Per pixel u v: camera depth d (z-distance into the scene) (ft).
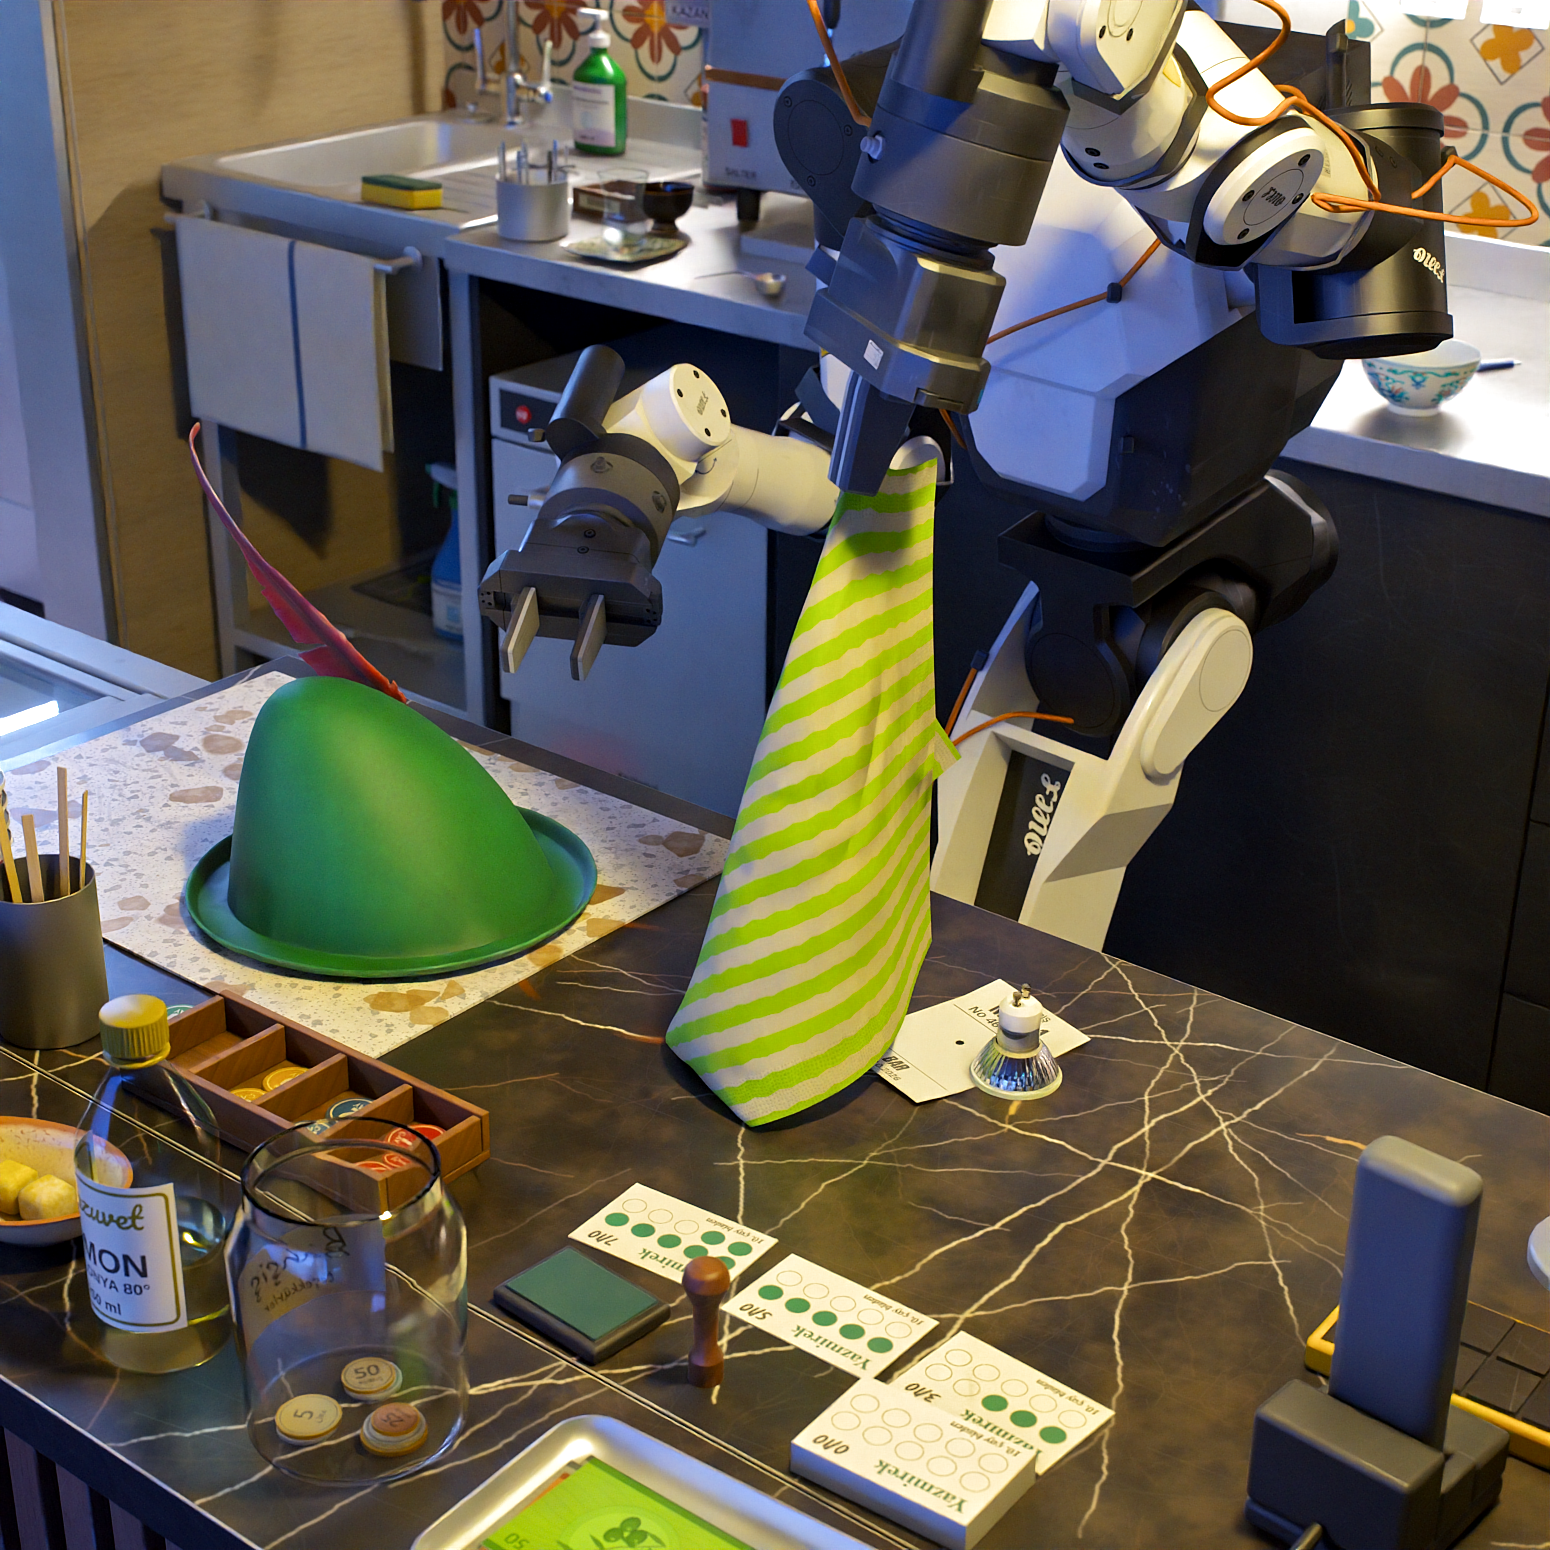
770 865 4.247
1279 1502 3.375
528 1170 4.192
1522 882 8.435
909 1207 4.110
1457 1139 4.314
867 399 4.047
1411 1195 3.206
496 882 4.870
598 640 5.522
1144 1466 3.545
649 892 5.081
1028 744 6.364
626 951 4.876
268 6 12.229
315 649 5.127
